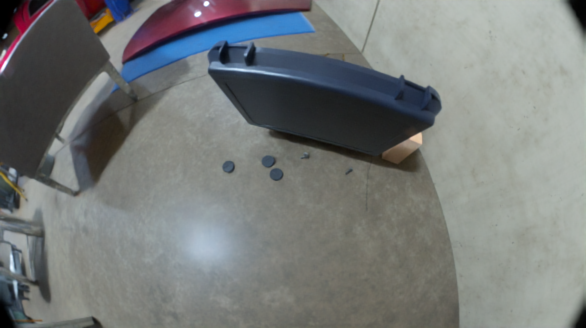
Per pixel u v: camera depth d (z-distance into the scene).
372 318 0.407
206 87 0.700
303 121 0.394
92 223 0.465
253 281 0.452
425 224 0.509
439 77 0.417
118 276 0.406
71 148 0.599
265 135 0.613
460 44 0.289
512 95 0.194
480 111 0.309
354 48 0.820
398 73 0.604
